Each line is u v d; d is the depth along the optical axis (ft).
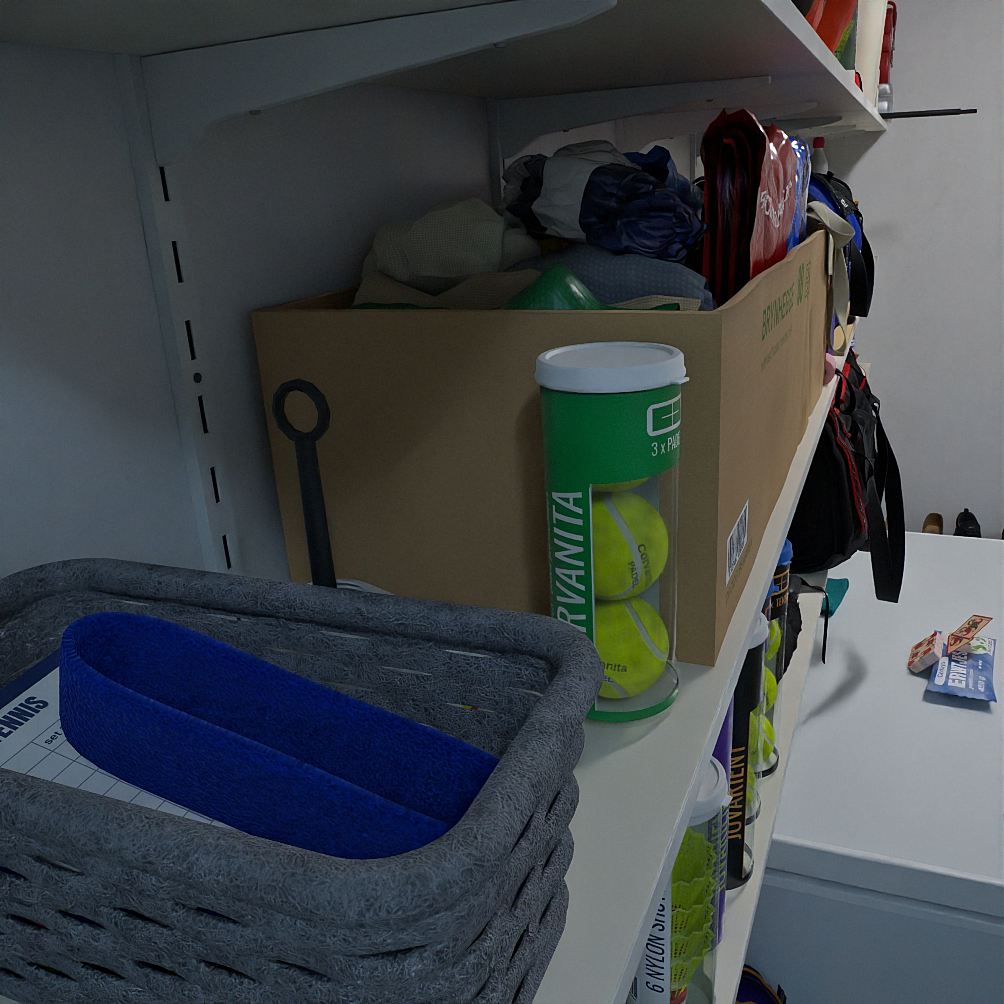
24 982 1.160
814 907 4.570
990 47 8.691
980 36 8.692
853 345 9.580
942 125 9.074
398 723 1.245
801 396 3.302
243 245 2.129
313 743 1.299
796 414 3.178
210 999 0.988
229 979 0.944
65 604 1.561
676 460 1.592
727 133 2.208
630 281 2.070
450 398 1.952
